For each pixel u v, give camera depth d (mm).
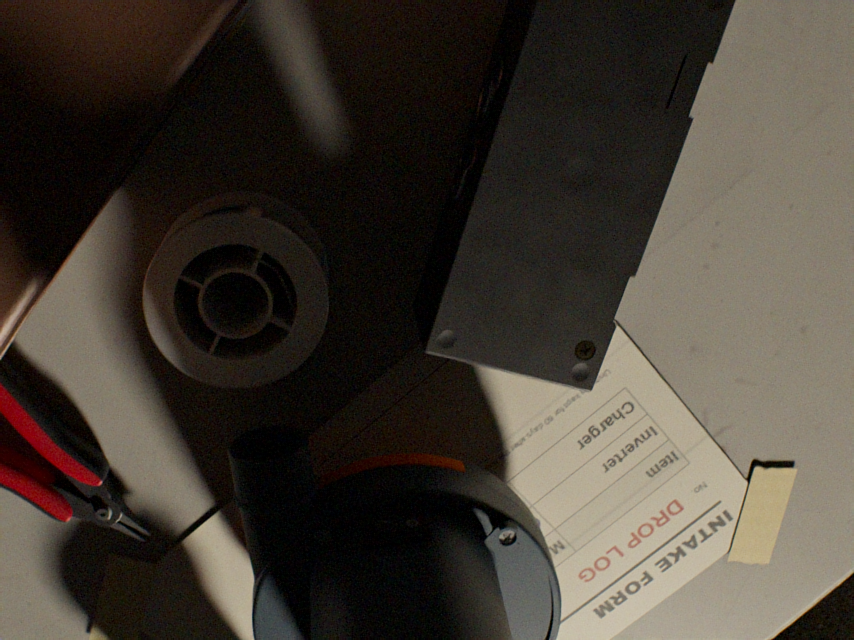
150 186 319
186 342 307
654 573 388
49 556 363
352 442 355
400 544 307
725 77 322
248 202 320
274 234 298
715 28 278
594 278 301
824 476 381
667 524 380
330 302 338
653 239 340
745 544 387
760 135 330
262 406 349
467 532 320
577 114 283
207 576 370
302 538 321
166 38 228
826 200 341
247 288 333
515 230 293
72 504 345
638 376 357
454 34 310
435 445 358
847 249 348
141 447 350
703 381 361
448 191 328
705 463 373
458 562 300
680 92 283
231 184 321
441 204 329
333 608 288
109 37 227
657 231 339
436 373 349
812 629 1350
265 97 312
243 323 317
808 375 364
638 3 273
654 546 383
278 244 299
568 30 274
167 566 367
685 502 378
